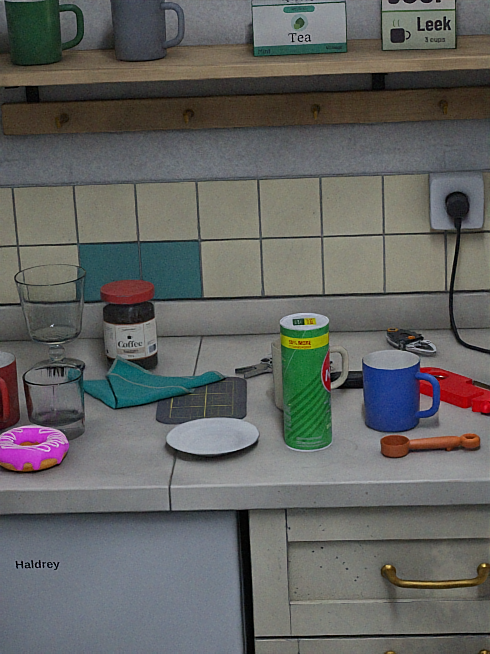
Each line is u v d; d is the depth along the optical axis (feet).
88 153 8.664
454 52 7.865
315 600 7.285
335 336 8.807
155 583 7.333
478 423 7.559
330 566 7.227
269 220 8.707
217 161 8.644
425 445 7.242
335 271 8.781
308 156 8.611
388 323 8.835
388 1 7.929
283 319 7.296
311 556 7.215
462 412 7.696
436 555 7.184
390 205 8.648
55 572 7.340
